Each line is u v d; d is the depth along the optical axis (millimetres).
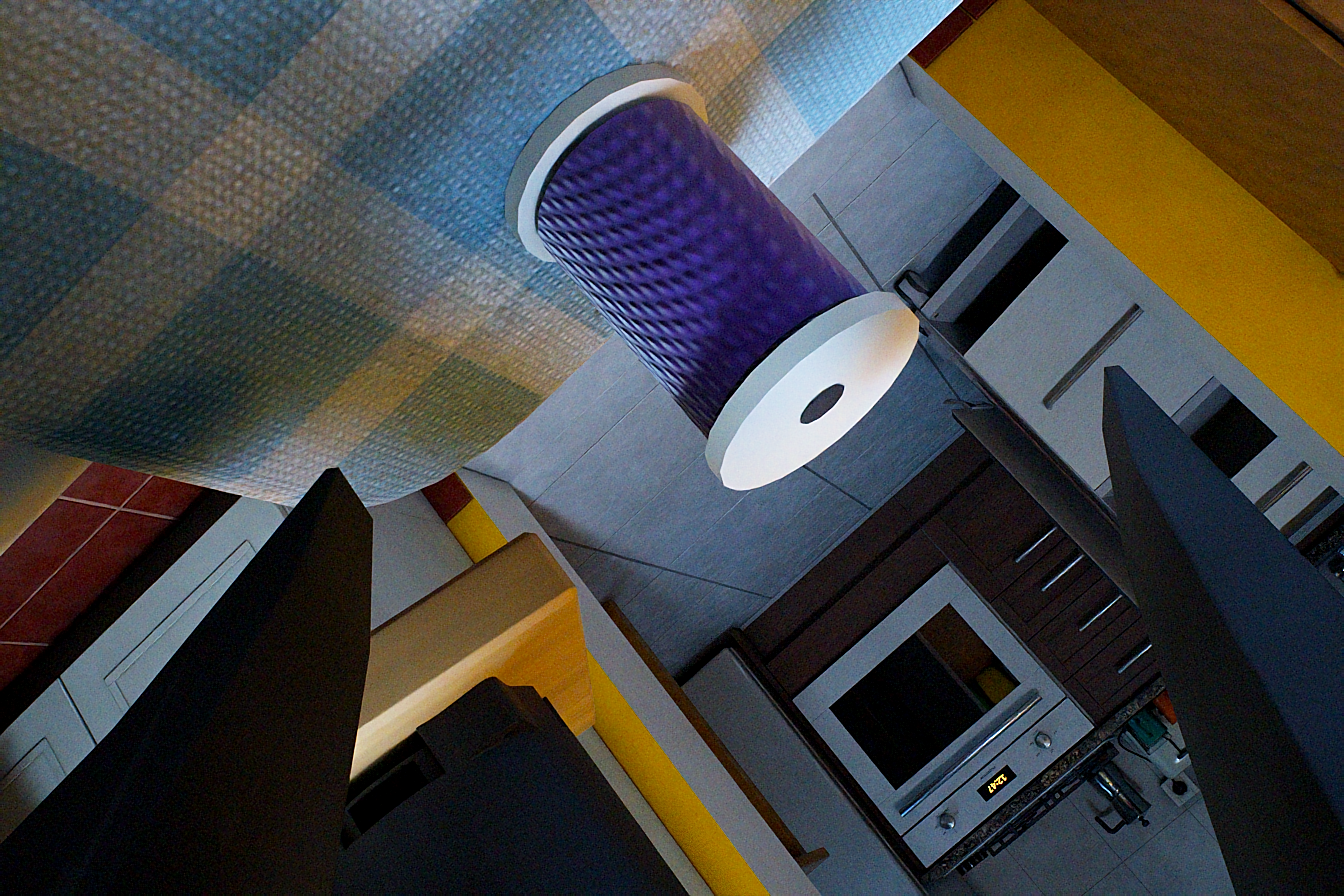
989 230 2823
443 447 203
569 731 260
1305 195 1553
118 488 1632
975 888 4140
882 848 3645
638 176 155
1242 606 108
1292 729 98
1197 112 1635
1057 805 4101
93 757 123
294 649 137
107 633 1691
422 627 234
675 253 152
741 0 166
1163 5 1467
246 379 161
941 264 2797
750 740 3825
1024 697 3593
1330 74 1265
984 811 3576
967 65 1930
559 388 2151
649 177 155
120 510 1669
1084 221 1847
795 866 1990
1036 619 3660
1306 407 1690
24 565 1630
